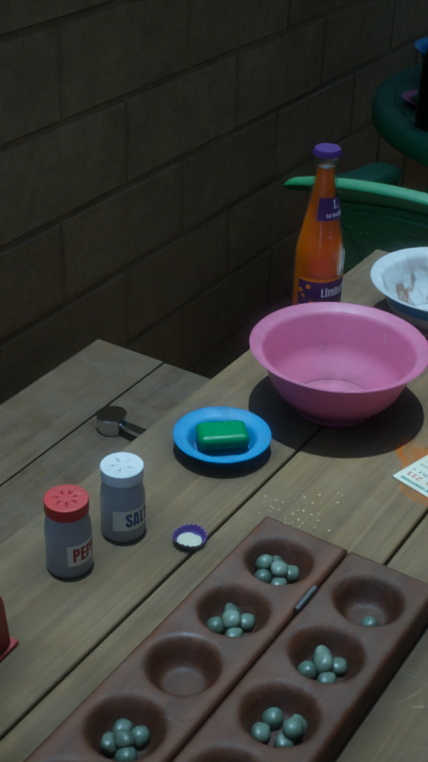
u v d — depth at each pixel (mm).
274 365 1215
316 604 901
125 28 1847
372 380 1232
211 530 1031
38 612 934
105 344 1914
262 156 2380
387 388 1104
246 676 834
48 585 962
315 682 830
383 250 1713
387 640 868
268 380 1256
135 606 945
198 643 866
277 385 1160
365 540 1023
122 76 1881
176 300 2261
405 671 887
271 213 2497
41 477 1588
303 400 1139
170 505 1060
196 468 1111
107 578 971
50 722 835
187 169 2144
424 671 888
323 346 1256
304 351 1250
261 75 2270
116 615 933
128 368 1848
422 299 1410
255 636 869
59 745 775
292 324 1238
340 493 1082
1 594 951
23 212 1771
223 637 867
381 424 1185
